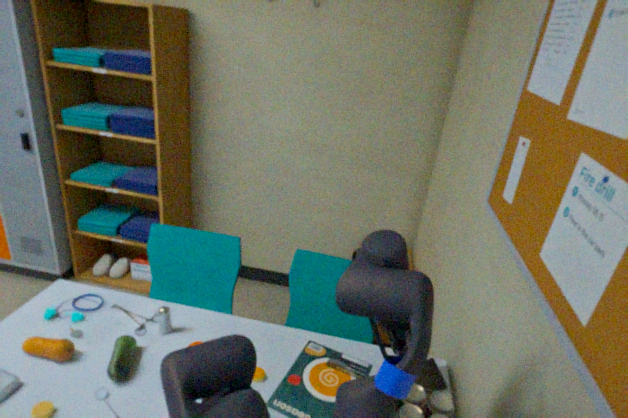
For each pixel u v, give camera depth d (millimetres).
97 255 2713
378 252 618
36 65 2031
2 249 2447
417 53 2051
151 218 2524
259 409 688
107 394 1001
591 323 563
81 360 1086
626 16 605
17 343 1113
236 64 2226
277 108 2283
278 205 2520
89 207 2551
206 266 1691
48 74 2067
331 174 2382
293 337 1259
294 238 2593
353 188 2393
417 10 1977
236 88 2278
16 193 2264
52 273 2482
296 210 2513
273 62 2188
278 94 2251
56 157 2233
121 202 2692
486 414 908
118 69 2005
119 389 1018
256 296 2609
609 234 556
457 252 1408
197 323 1266
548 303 691
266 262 2701
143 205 2672
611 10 650
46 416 916
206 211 2625
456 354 1213
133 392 1014
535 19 1032
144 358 1116
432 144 2216
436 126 2175
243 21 2132
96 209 2546
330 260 1601
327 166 2367
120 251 2855
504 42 1276
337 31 2074
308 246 2599
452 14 1958
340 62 2131
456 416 1113
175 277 1719
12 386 968
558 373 647
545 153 807
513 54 1163
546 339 703
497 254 1014
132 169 2471
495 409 864
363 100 2186
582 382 552
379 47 2070
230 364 725
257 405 691
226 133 2392
